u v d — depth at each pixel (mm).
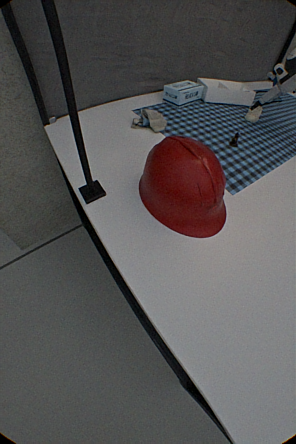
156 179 445
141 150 658
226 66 1085
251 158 671
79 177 576
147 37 723
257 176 616
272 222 511
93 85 782
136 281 411
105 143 677
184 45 832
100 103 869
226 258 447
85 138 695
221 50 960
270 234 488
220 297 395
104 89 822
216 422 409
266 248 464
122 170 598
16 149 809
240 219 512
